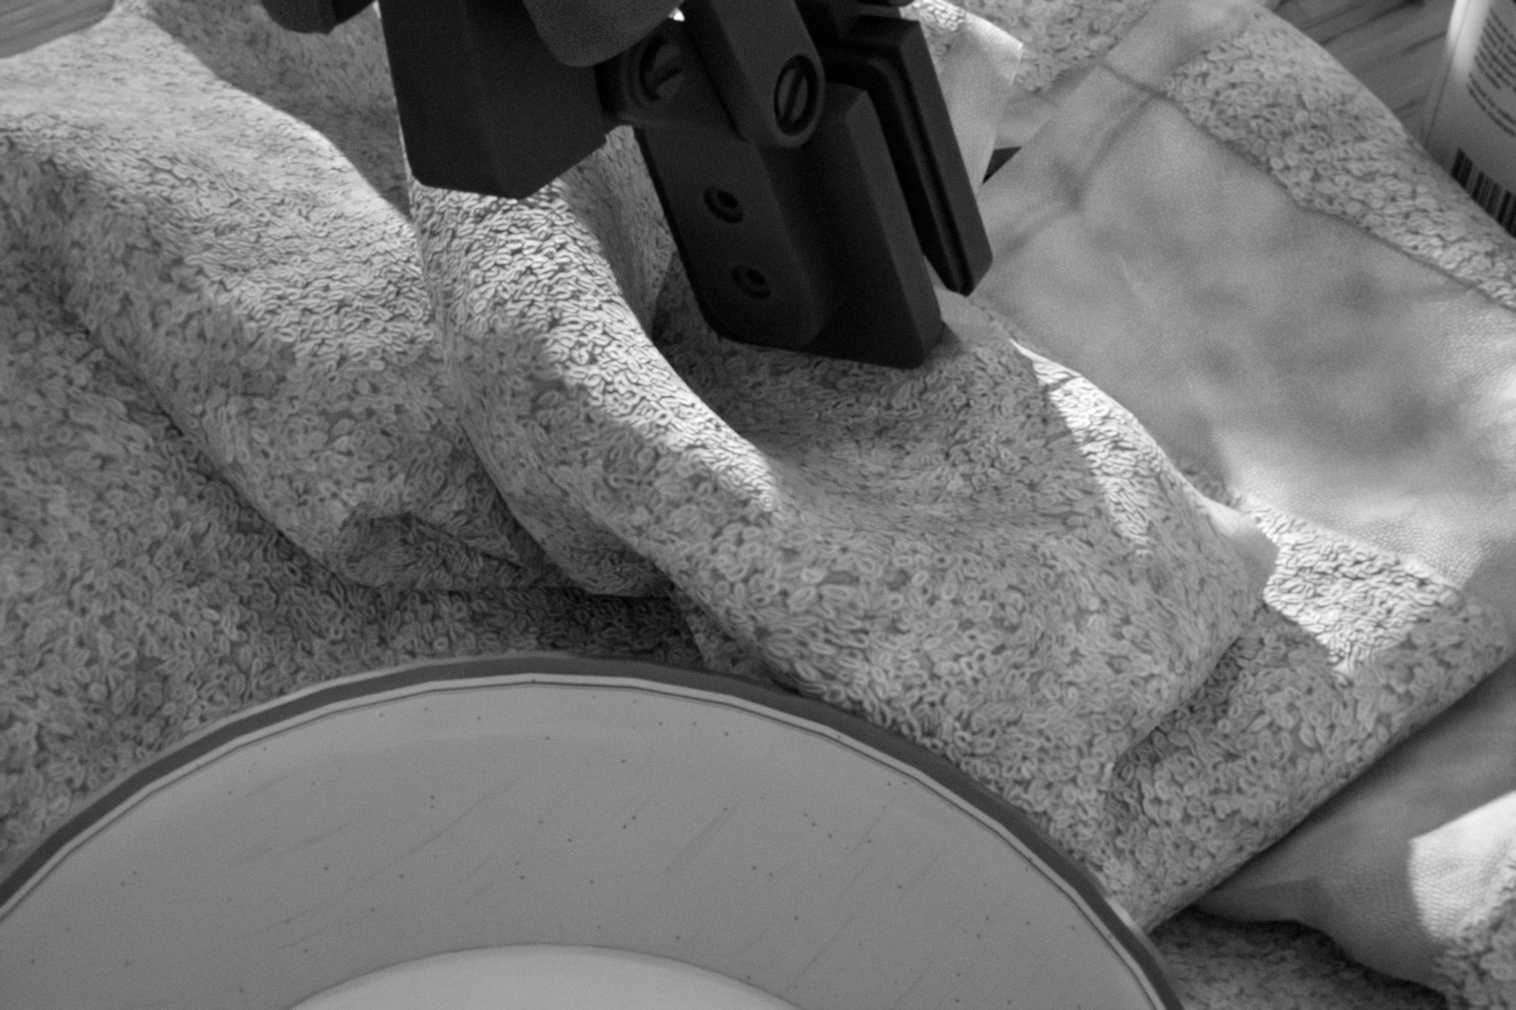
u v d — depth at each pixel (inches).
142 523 20.83
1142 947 18.31
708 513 19.02
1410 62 24.83
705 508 19.03
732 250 20.01
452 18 17.63
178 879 18.82
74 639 20.60
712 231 19.98
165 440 21.01
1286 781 20.28
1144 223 22.53
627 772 19.24
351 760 19.00
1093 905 18.45
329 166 22.14
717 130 19.09
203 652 20.88
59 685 20.53
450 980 19.52
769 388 20.99
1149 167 22.69
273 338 20.66
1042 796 19.02
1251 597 20.57
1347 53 24.84
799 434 20.59
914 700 18.96
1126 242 22.47
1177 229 22.50
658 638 21.72
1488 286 22.04
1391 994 20.24
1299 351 22.04
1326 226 22.37
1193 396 21.92
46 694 20.50
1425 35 24.96
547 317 19.60
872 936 19.22
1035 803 19.03
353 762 19.01
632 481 19.12
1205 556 20.10
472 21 17.61
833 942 19.33
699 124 18.97
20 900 18.21
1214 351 22.09
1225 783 20.18
